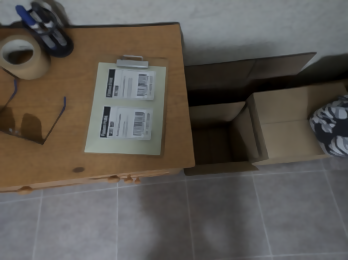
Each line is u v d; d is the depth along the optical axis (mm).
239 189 1329
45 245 1233
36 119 601
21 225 1259
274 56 984
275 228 1275
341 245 1263
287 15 755
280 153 944
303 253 1245
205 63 972
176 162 574
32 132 591
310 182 1351
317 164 1383
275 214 1295
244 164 1064
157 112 610
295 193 1331
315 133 950
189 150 584
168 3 648
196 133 1422
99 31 686
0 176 559
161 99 622
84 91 628
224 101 1310
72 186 1318
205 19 721
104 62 653
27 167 565
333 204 1320
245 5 689
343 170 1376
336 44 961
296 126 979
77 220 1267
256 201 1312
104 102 616
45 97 620
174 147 585
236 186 1333
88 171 564
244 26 775
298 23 800
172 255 1224
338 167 1380
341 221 1296
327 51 1005
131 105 615
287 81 1183
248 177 1350
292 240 1261
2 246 1232
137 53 668
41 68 619
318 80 1295
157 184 1327
